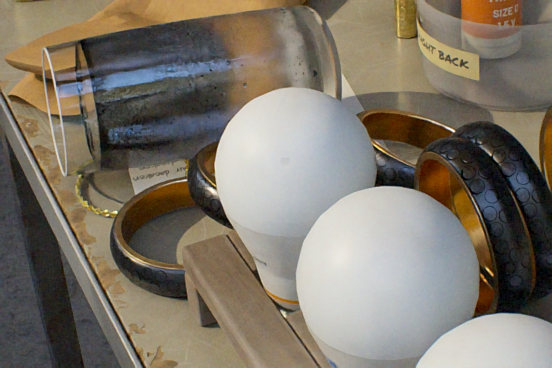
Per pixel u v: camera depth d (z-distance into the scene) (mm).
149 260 559
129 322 551
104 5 812
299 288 418
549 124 559
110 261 588
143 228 608
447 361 354
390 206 408
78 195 629
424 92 690
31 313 1983
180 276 553
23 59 696
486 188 487
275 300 503
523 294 495
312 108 464
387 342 401
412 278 396
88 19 797
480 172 490
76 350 1182
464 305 407
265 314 495
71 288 2028
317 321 412
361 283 398
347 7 781
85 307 1985
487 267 552
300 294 419
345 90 698
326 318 407
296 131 457
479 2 689
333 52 627
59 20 799
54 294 1143
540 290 512
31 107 712
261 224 465
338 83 629
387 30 752
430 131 628
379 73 711
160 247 594
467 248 411
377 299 397
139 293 567
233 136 469
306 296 413
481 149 507
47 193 639
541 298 542
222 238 538
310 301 411
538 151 634
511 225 484
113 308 563
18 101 714
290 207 457
